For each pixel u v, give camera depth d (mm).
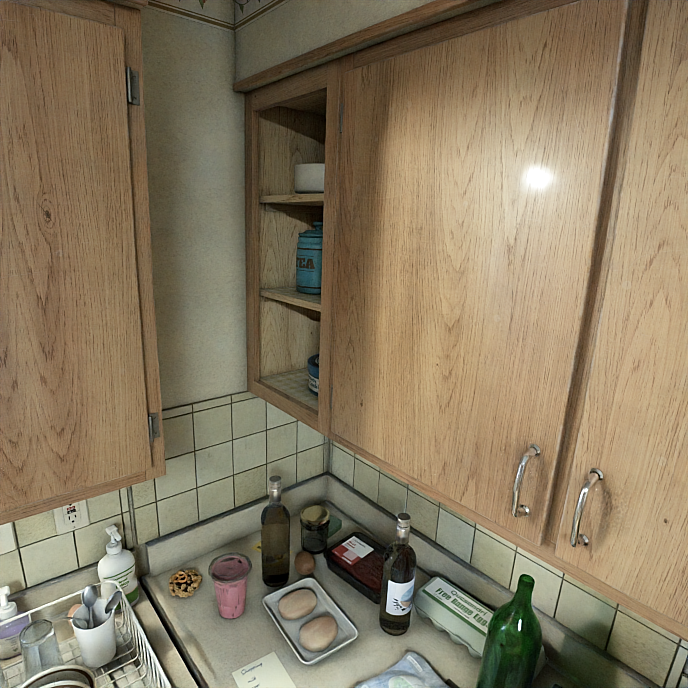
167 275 1070
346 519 1469
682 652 786
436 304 721
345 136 823
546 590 984
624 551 549
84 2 604
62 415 690
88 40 605
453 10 626
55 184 620
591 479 551
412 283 752
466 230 661
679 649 789
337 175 878
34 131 590
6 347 623
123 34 631
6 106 564
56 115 602
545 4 545
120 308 713
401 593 1009
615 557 558
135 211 711
